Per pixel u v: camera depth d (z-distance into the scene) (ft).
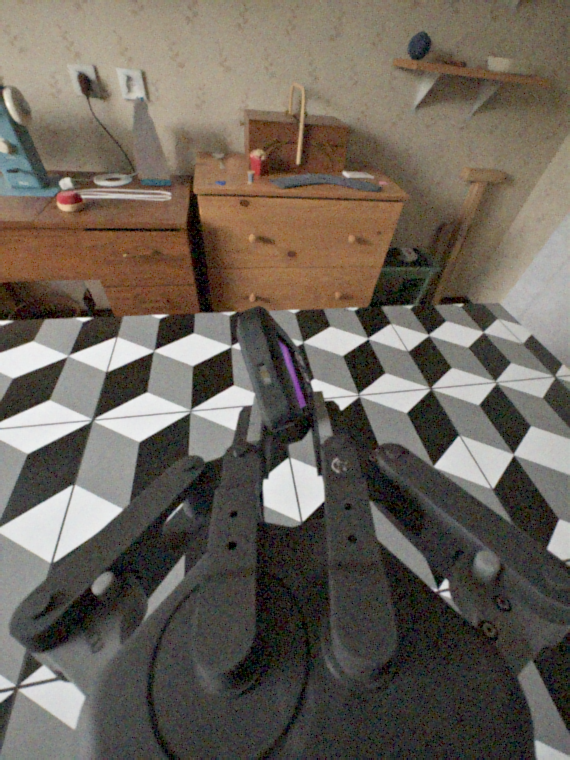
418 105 3.932
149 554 0.283
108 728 0.166
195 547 1.170
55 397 1.565
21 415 1.479
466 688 0.170
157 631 0.205
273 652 0.191
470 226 5.350
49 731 0.834
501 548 0.236
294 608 0.212
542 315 4.724
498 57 3.697
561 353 4.567
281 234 3.485
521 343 2.227
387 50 3.479
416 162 4.457
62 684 0.897
